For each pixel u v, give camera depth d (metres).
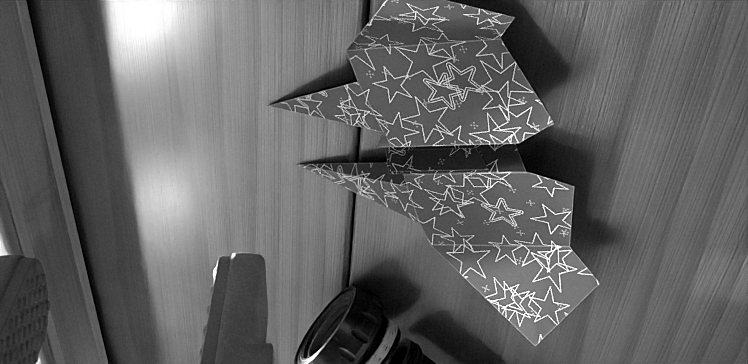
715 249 0.380
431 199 0.392
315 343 0.463
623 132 0.360
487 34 0.335
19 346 0.274
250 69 0.401
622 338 0.429
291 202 0.444
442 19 0.329
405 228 0.430
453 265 0.409
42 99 0.443
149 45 0.412
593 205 0.387
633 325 0.421
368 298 0.447
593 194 0.383
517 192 0.374
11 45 0.411
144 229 0.493
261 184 0.443
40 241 0.475
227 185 0.451
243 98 0.413
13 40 0.411
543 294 0.395
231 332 0.259
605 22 0.334
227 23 0.390
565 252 0.388
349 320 0.437
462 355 0.472
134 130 0.448
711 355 0.417
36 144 0.449
